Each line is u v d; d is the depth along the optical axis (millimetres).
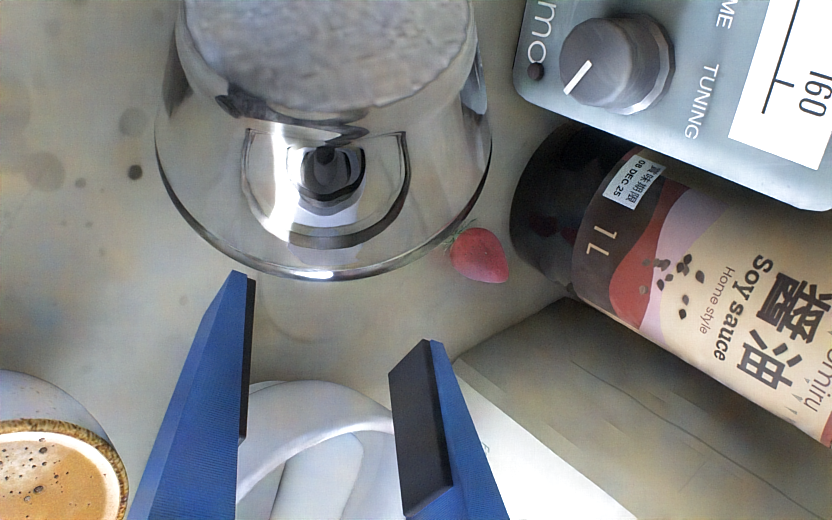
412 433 124
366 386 297
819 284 207
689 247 237
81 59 164
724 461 265
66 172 175
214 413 93
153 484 84
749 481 256
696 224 238
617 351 329
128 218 192
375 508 275
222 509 83
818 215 222
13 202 169
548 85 241
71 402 170
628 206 256
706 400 296
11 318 181
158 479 82
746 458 265
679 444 274
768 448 269
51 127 167
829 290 204
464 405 125
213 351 100
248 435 211
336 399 229
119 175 185
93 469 168
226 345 103
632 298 259
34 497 160
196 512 81
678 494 252
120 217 190
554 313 357
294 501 237
